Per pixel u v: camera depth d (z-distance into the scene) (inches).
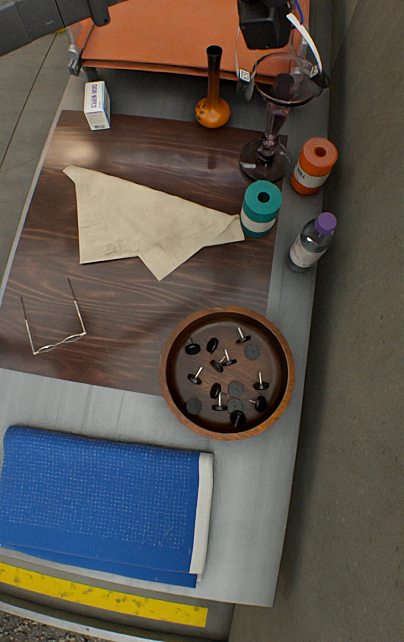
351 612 16.28
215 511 26.08
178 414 24.56
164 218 30.35
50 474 25.72
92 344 28.35
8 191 61.20
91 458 25.74
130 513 25.28
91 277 29.41
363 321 22.27
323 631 18.75
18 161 62.39
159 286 29.30
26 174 61.85
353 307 24.34
